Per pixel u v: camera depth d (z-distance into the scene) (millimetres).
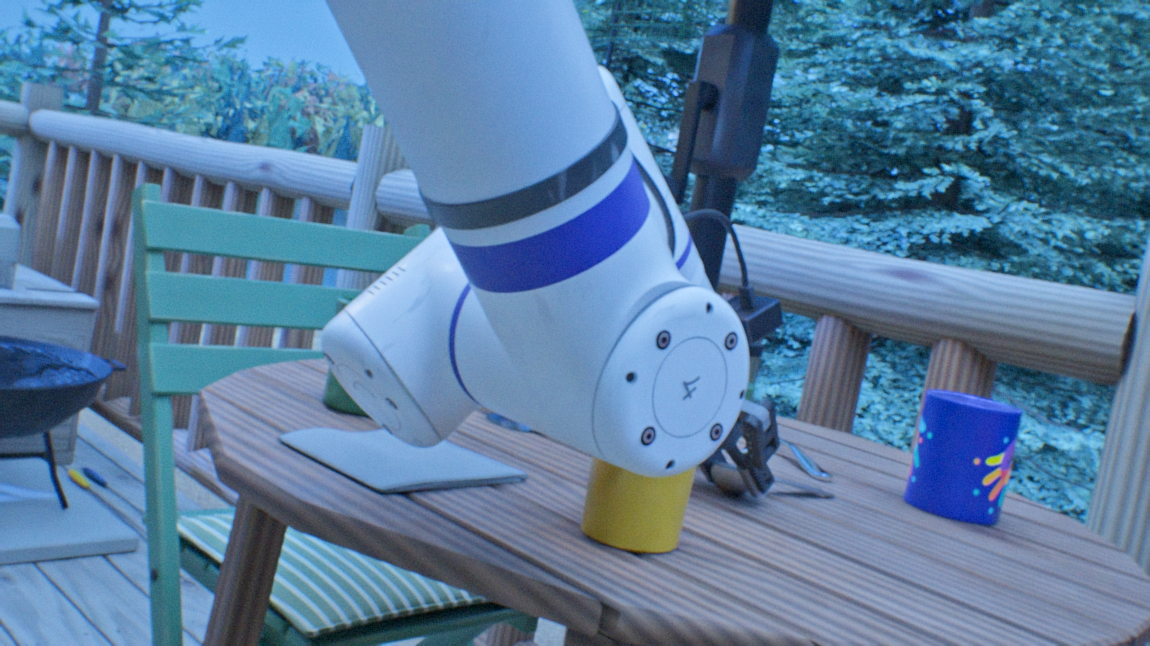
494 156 460
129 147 2971
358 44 451
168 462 1239
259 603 958
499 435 930
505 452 881
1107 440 1171
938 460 925
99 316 3101
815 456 1097
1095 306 1184
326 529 642
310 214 2345
